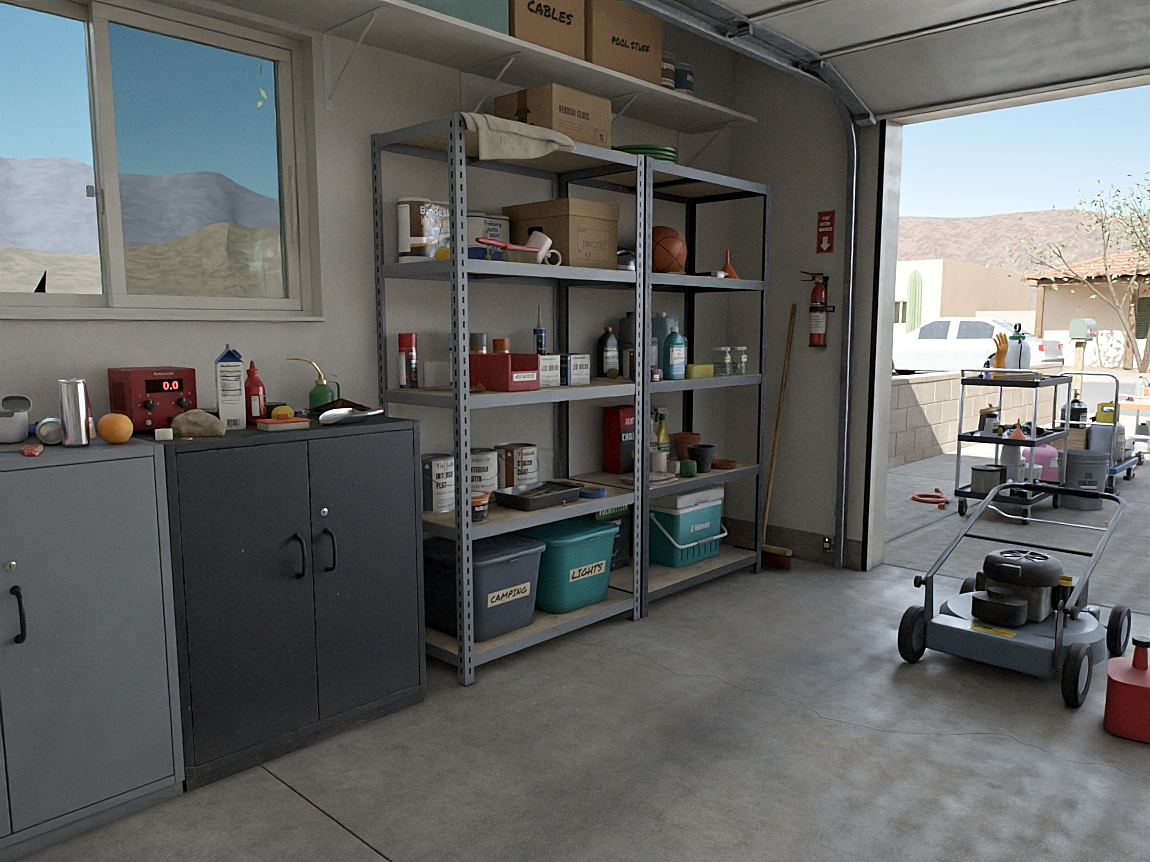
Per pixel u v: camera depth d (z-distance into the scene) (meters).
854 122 3.829
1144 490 6.229
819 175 4.122
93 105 2.388
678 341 3.543
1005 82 3.352
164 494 2.063
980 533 4.925
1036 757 2.354
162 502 2.061
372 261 2.944
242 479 2.202
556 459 3.685
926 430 7.745
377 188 2.894
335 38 2.772
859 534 4.153
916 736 2.475
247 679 2.261
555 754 2.372
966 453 8.077
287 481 2.294
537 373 2.968
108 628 1.997
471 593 2.800
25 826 1.906
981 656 2.820
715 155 4.345
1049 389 10.499
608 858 1.906
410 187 3.031
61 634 1.925
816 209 4.149
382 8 2.521
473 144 2.985
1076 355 9.641
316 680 2.413
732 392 4.577
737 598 3.742
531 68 3.116
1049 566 2.932
